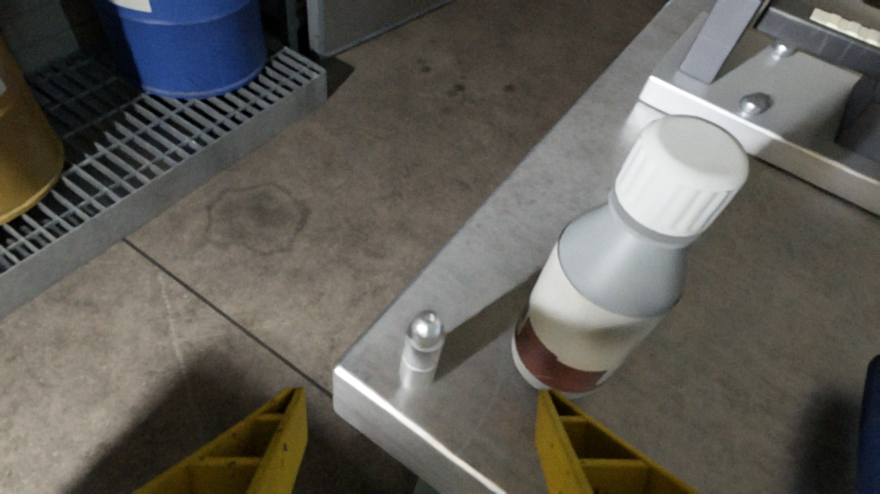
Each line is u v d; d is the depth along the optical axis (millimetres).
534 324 165
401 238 1345
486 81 1773
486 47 1888
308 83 1497
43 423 989
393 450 199
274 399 122
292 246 1288
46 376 1038
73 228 1121
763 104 271
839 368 209
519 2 2098
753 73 296
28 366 1045
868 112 252
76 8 1394
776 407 196
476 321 200
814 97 290
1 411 992
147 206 1249
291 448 115
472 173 1513
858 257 246
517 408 182
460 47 1867
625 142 273
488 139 1606
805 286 232
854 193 262
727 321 215
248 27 1371
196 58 1317
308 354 1133
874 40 255
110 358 1074
